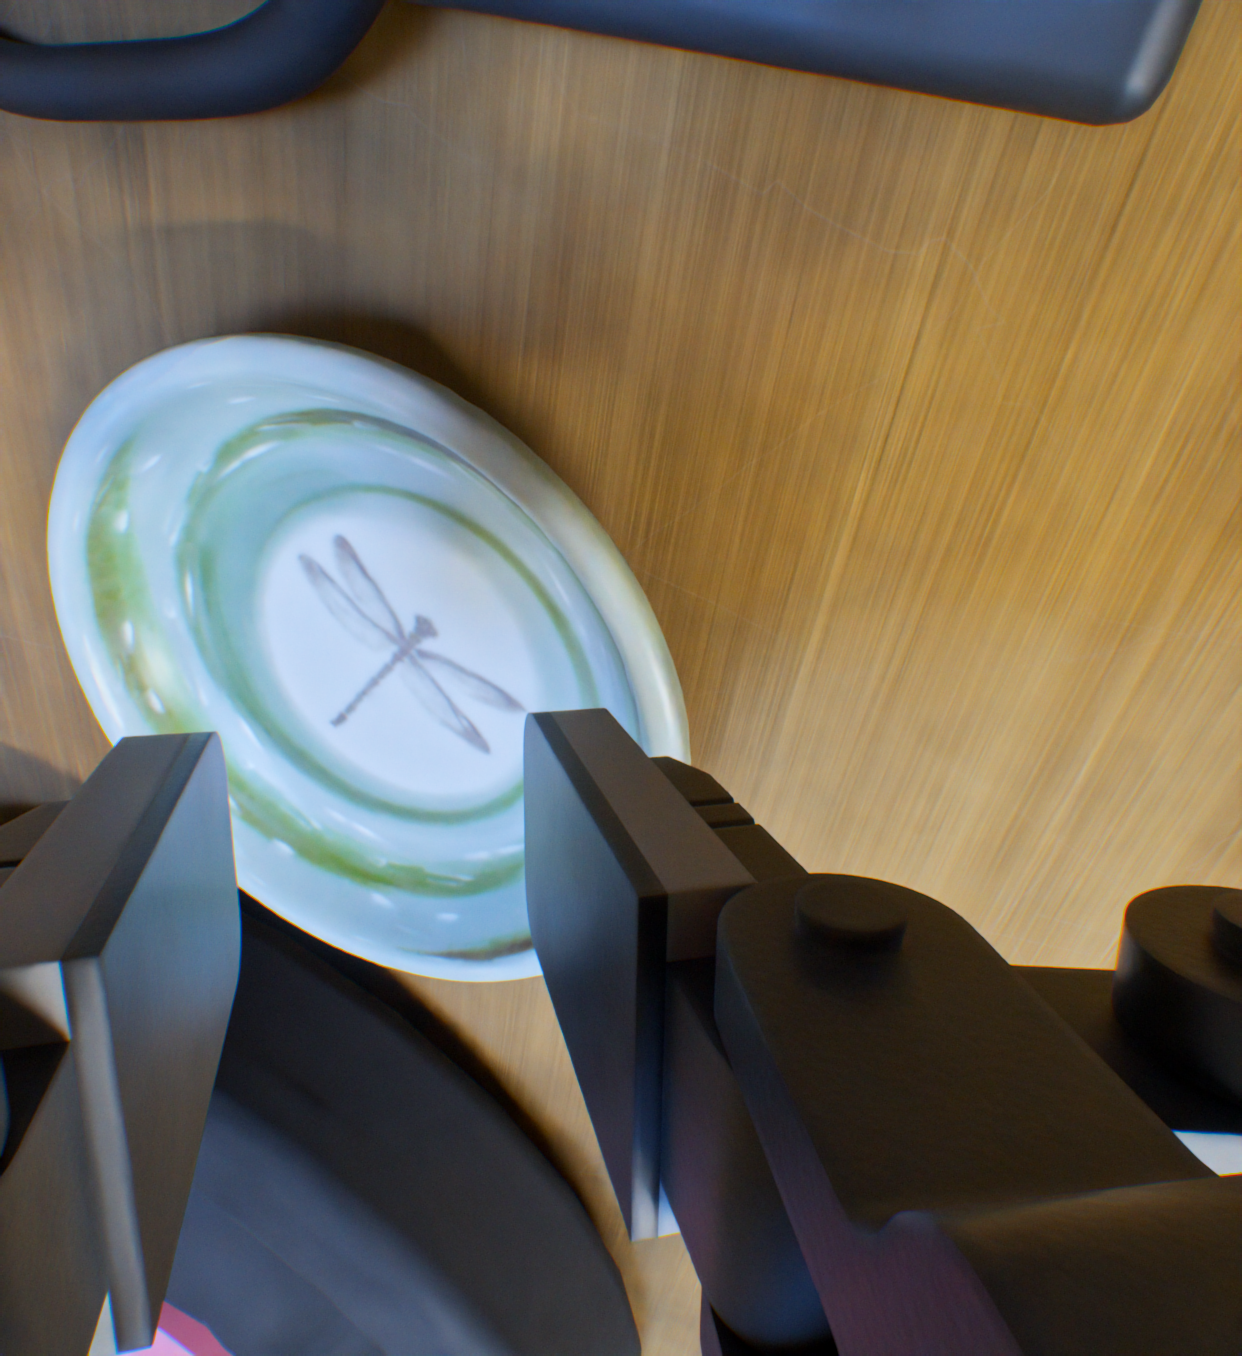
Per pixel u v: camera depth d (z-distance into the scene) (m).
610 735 0.073
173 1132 0.052
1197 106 0.081
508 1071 0.189
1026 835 0.121
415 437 0.109
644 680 0.101
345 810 0.150
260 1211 0.154
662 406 0.111
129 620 0.137
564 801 0.066
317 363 0.097
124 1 0.110
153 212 0.122
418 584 0.125
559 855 0.068
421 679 0.133
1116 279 0.089
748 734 0.129
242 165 0.114
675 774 0.076
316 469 0.121
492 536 0.116
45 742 0.191
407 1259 0.155
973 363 0.097
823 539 0.112
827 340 0.101
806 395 0.104
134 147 0.118
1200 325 0.088
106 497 0.122
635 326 0.107
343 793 0.150
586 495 0.120
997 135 0.087
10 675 0.184
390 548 0.124
